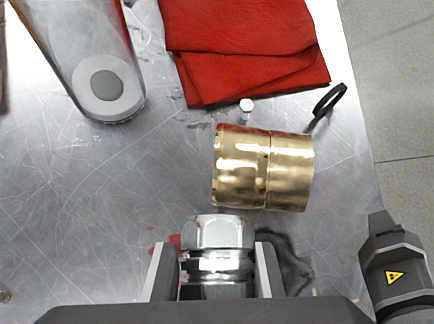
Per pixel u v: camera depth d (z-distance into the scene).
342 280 0.513
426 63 1.709
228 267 0.188
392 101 1.633
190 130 0.496
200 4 0.514
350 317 0.145
